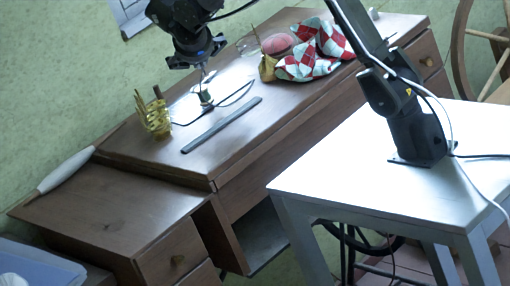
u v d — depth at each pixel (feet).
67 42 8.451
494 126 6.795
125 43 8.748
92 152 8.381
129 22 8.791
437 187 6.455
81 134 8.615
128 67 8.790
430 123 6.636
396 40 8.193
